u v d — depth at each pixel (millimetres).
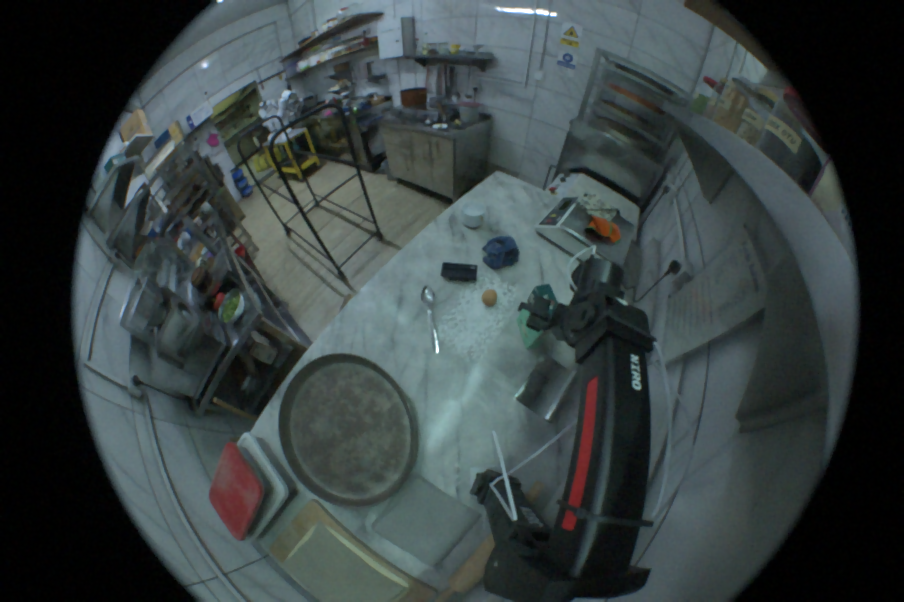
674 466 203
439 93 1538
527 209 848
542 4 508
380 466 443
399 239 1932
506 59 1066
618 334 168
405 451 466
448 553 336
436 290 664
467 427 501
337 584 224
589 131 919
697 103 192
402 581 269
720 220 314
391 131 1662
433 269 697
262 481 316
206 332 477
